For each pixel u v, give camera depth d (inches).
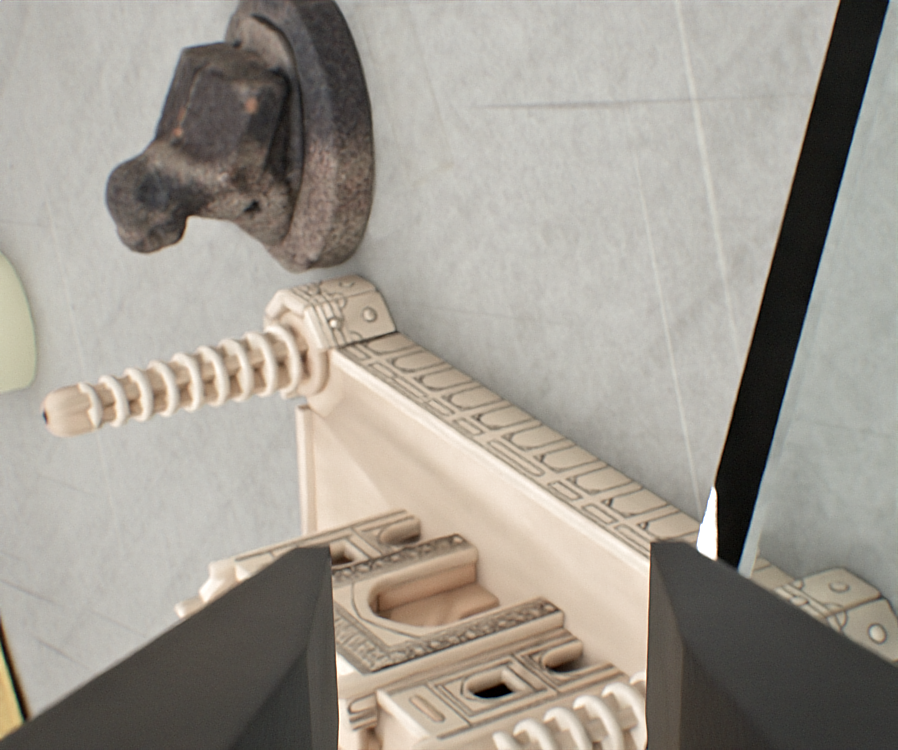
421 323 24.24
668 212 19.93
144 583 33.24
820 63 17.74
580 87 20.66
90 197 31.59
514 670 20.92
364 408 24.17
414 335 24.44
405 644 21.03
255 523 29.26
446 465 22.90
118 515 33.53
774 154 18.49
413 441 23.39
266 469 28.57
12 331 34.62
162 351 30.62
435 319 23.96
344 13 24.13
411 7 22.91
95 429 23.68
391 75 23.58
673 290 20.14
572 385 21.94
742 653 3.42
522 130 21.66
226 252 28.11
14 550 38.21
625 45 19.91
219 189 24.26
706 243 19.56
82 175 31.65
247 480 29.16
